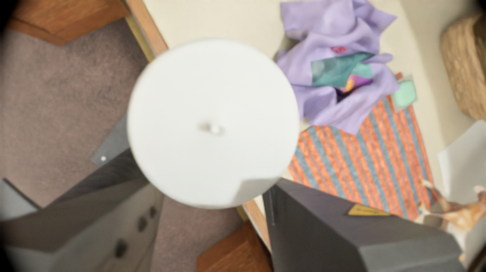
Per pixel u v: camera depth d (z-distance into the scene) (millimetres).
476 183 454
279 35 320
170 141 82
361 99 300
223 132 72
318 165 360
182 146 81
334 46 266
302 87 315
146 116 83
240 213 1326
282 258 88
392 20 295
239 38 311
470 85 348
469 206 370
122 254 61
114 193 76
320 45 269
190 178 86
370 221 55
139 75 1108
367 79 322
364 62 317
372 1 338
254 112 84
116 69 1082
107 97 1095
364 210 63
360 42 318
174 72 82
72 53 1028
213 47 85
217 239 1329
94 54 1050
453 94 398
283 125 92
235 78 83
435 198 426
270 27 316
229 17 304
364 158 375
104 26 1038
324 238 55
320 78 286
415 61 370
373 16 301
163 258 1286
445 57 372
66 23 845
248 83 85
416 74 375
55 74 1027
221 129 68
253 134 84
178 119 80
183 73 82
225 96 80
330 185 370
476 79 329
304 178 359
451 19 373
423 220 434
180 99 80
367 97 301
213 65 83
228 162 84
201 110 78
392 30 353
